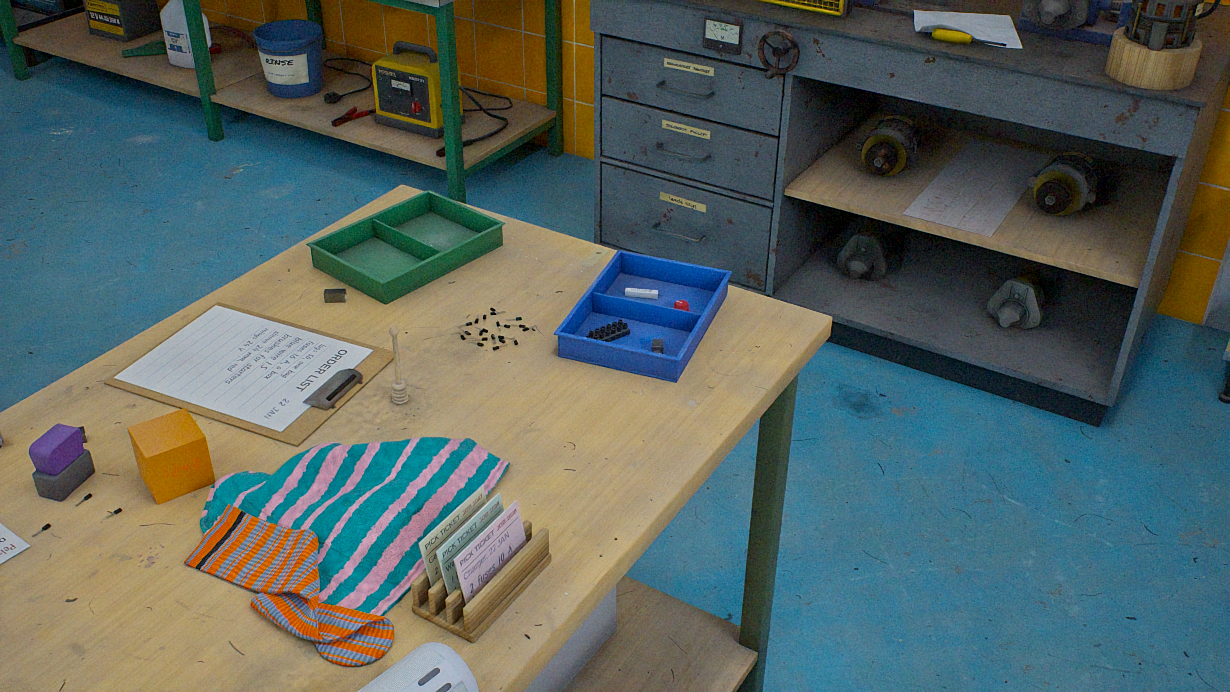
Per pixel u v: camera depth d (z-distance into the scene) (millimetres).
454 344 1655
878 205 2947
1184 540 2565
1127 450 2822
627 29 3012
